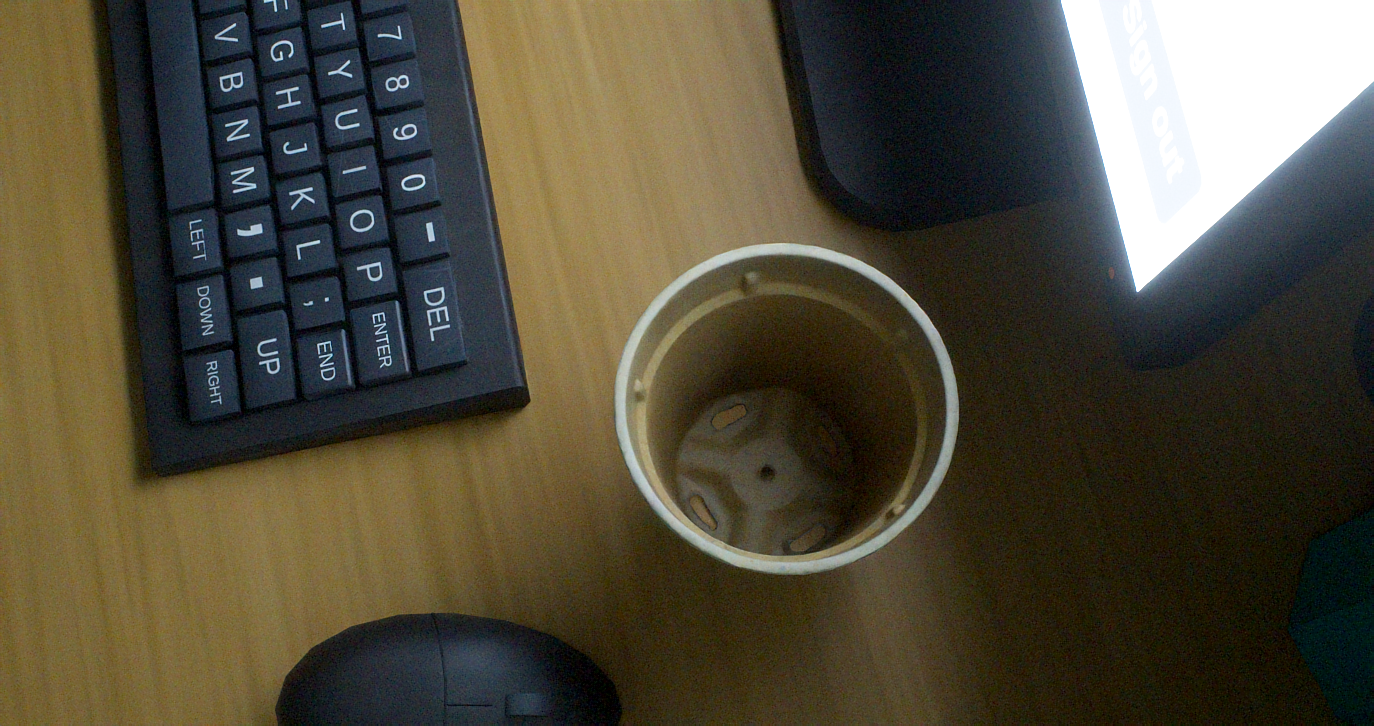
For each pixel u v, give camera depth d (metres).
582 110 0.530
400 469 0.491
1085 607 0.477
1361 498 0.487
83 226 0.517
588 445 0.493
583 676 0.452
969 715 0.467
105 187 0.521
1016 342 0.504
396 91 0.509
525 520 0.486
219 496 0.488
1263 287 0.316
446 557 0.482
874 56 0.520
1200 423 0.495
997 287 0.510
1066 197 0.520
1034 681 0.470
